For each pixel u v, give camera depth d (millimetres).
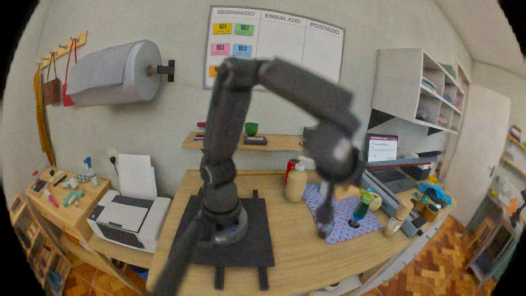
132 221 478
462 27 549
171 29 525
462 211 1130
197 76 633
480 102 891
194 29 551
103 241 409
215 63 618
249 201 581
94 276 453
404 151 1058
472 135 1109
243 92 283
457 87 585
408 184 740
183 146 581
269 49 635
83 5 249
